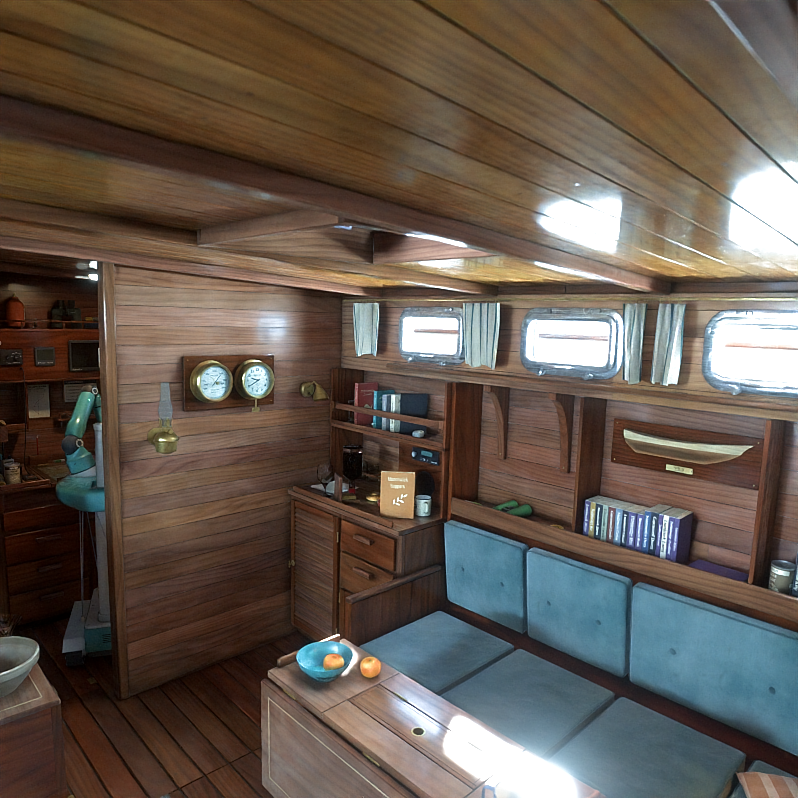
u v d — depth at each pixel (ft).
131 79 2.240
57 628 11.539
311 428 11.442
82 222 4.982
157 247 6.968
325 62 2.013
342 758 5.239
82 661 10.248
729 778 6.200
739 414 6.750
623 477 8.366
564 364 8.212
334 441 11.784
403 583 9.167
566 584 8.121
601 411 8.380
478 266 6.865
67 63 2.124
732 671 6.696
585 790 4.689
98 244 7.000
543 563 8.343
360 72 2.073
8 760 6.673
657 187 3.213
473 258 6.273
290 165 3.277
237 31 1.834
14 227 6.051
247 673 10.322
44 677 7.361
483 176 3.249
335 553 10.299
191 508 9.933
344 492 11.101
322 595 10.669
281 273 9.043
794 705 6.277
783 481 6.951
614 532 7.972
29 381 11.902
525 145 2.708
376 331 10.492
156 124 2.731
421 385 11.013
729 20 1.338
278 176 3.372
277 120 2.595
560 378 8.355
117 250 7.453
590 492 8.428
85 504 9.865
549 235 4.762
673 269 6.057
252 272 8.902
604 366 7.799
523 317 8.715
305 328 11.090
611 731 6.905
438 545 9.797
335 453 11.836
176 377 9.508
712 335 6.829
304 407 11.275
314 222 4.283
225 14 1.737
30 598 11.218
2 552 10.870
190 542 9.986
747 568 7.291
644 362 7.494
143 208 4.702
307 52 1.948
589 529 8.233
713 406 6.945
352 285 10.225
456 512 9.690
